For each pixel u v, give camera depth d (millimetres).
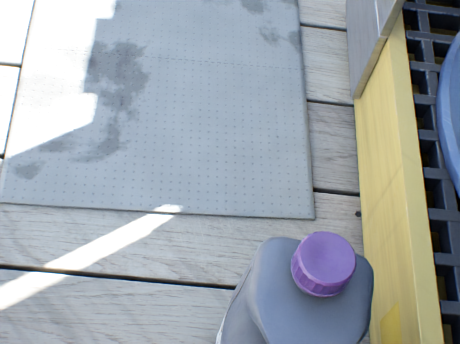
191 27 983
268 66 963
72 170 829
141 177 837
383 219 762
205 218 824
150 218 814
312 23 1028
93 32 952
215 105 913
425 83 799
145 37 960
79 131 861
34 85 889
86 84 902
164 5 998
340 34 1023
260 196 847
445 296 799
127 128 873
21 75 895
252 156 877
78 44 936
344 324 499
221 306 767
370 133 849
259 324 495
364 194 846
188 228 814
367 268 529
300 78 959
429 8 860
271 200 846
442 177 721
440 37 835
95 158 843
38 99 878
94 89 899
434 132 753
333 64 989
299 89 948
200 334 746
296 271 492
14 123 854
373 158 825
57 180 819
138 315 748
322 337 493
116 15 975
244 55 968
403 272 681
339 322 499
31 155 833
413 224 682
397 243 707
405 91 776
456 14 861
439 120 751
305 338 491
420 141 750
